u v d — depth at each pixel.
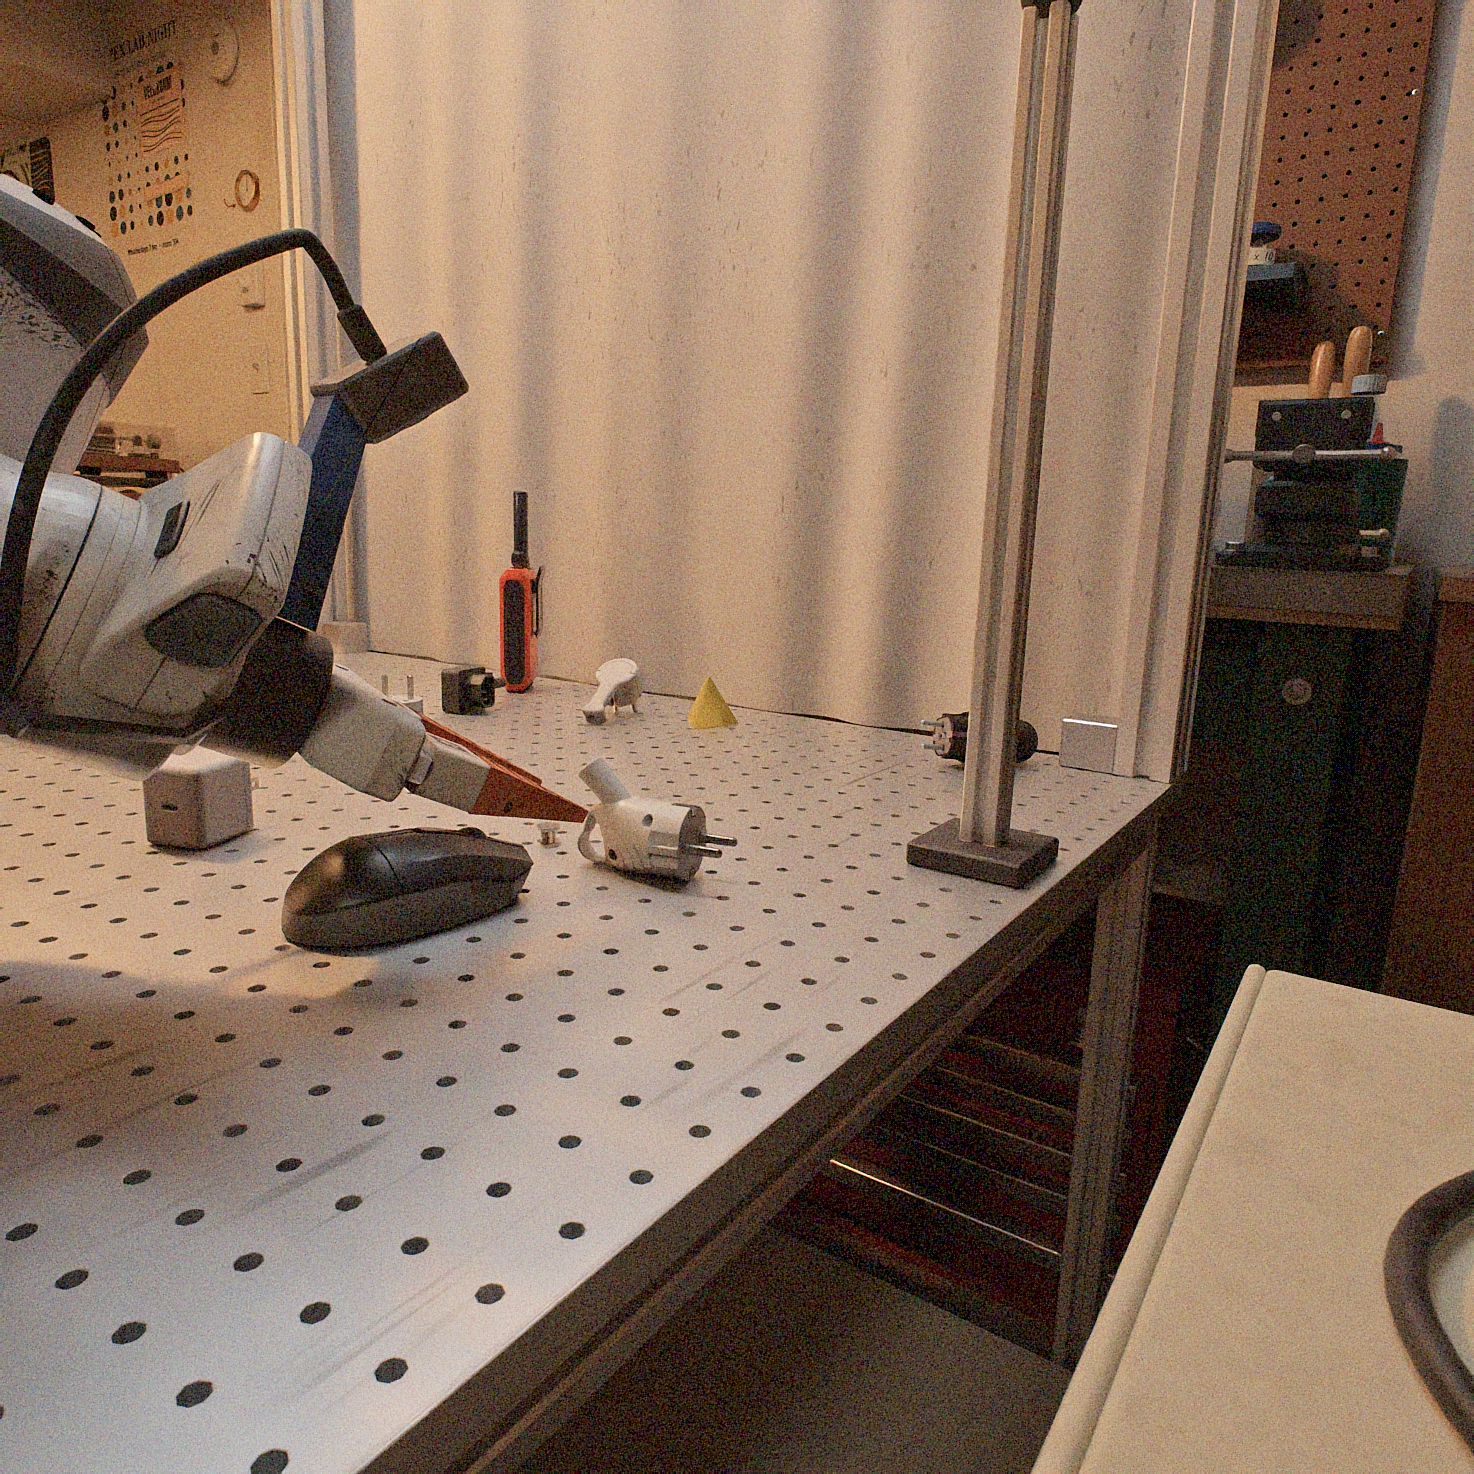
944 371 0.815
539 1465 0.712
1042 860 0.510
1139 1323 0.102
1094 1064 0.764
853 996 0.367
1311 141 1.222
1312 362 1.235
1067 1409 0.091
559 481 1.070
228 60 2.319
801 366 0.874
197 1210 0.244
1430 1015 0.171
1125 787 0.693
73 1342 0.203
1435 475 1.221
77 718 0.298
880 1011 0.356
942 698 0.860
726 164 0.899
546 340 1.047
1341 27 1.191
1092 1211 0.782
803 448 0.886
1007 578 0.487
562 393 1.050
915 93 0.790
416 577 1.221
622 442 0.994
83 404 0.371
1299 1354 0.098
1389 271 1.198
